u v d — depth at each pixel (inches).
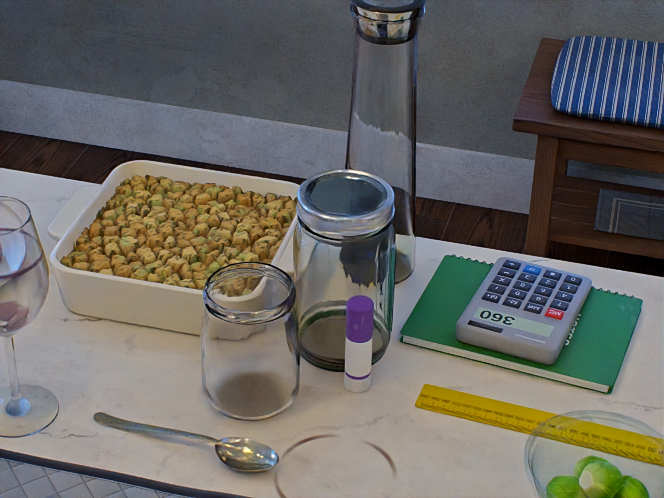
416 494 48.48
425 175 130.85
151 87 134.29
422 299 56.95
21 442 50.25
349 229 50.18
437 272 58.51
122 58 133.40
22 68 137.03
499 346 53.91
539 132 108.55
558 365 53.65
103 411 51.70
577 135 107.83
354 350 51.73
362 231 50.36
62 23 133.08
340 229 50.19
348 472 49.31
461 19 122.18
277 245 57.63
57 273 55.30
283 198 60.58
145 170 61.80
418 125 128.88
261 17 127.19
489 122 126.81
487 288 56.51
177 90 133.70
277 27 127.31
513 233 127.49
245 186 60.96
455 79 125.41
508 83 124.26
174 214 59.40
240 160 135.38
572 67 111.83
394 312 56.98
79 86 136.40
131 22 131.04
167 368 53.80
